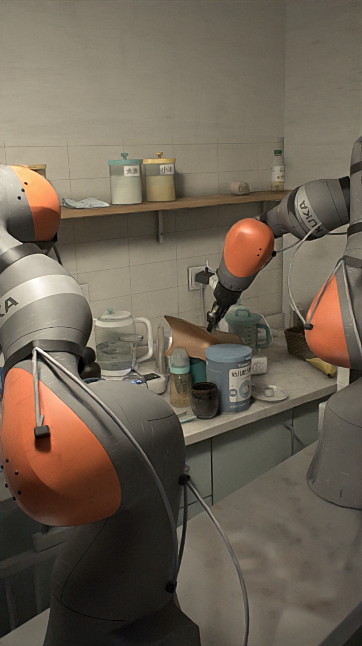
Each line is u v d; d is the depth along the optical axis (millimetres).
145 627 784
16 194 924
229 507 1321
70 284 871
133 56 1978
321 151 2291
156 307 2215
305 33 2257
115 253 2073
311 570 1113
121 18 1930
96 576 796
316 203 1489
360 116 2129
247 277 1653
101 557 808
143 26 1979
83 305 867
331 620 993
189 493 1683
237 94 2252
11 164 1811
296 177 2412
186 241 2239
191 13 2075
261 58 2287
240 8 2189
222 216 2317
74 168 1930
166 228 2177
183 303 2284
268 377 2015
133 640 769
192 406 1703
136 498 773
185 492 828
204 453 1688
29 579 1432
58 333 809
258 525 1254
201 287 2286
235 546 1189
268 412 1781
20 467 721
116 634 783
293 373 2045
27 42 1773
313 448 1574
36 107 1823
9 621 1421
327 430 1351
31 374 772
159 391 1883
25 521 1397
